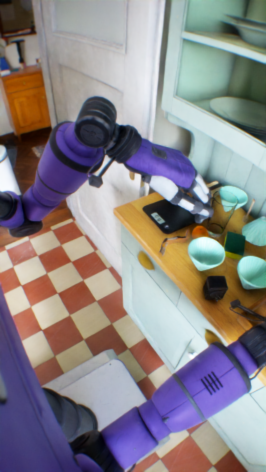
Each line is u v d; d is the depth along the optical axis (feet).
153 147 1.909
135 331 5.321
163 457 3.965
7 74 7.501
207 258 2.733
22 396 0.620
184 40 1.899
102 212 5.236
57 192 2.087
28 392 0.705
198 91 2.539
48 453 0.554
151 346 5.158
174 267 2.745
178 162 1.963
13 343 0.881
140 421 1.627
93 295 5.741
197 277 2.693
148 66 2.308
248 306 2.532
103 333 5.229
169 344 3.991
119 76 2.674
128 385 3.808
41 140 9.848
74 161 1.772
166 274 2.964
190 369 1.762
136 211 3.229
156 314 3.863
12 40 7.498
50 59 3.790
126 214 3.179
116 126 1.766
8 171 5.925
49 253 6.340
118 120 3.212
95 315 5.454
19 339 1.010
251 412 2.757
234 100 2.459
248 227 3.095
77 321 5.330
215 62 2.366
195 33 1.832
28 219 2.513
